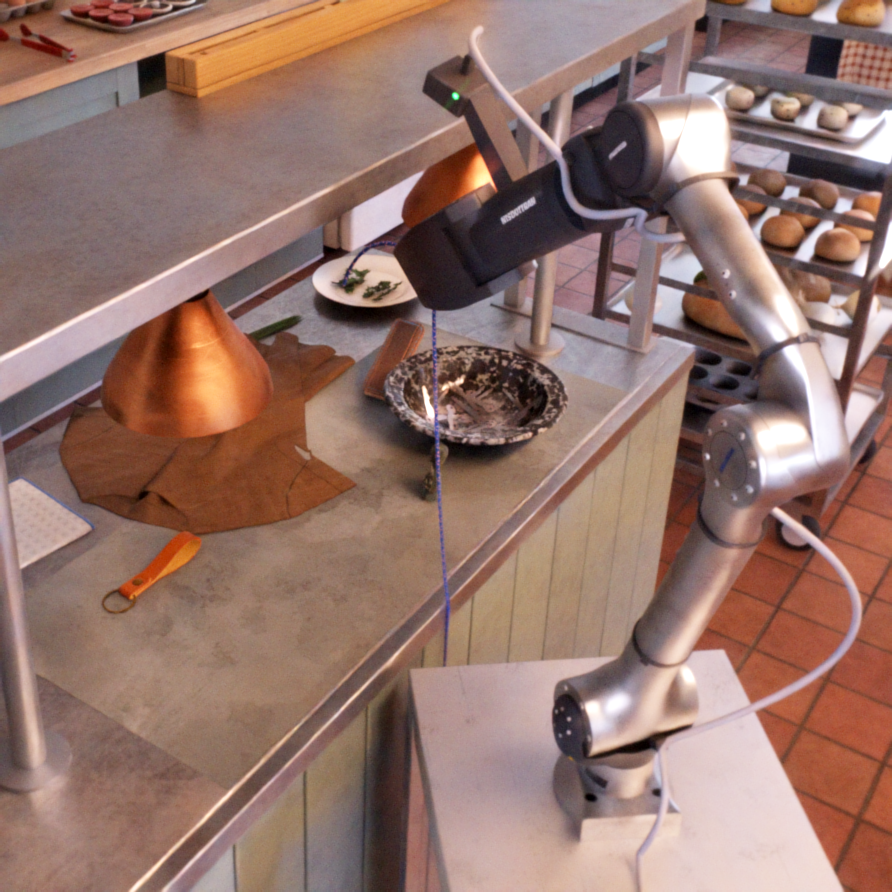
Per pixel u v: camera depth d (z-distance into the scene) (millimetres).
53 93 2939
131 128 1133
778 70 2930
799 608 2715
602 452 1606
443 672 1280
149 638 1280
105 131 1125
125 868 1046
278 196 1006
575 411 1662
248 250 957
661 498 1901
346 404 1668
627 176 896
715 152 883
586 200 963
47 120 2957
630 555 1853
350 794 1282
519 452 1578
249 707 1201
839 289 3047
